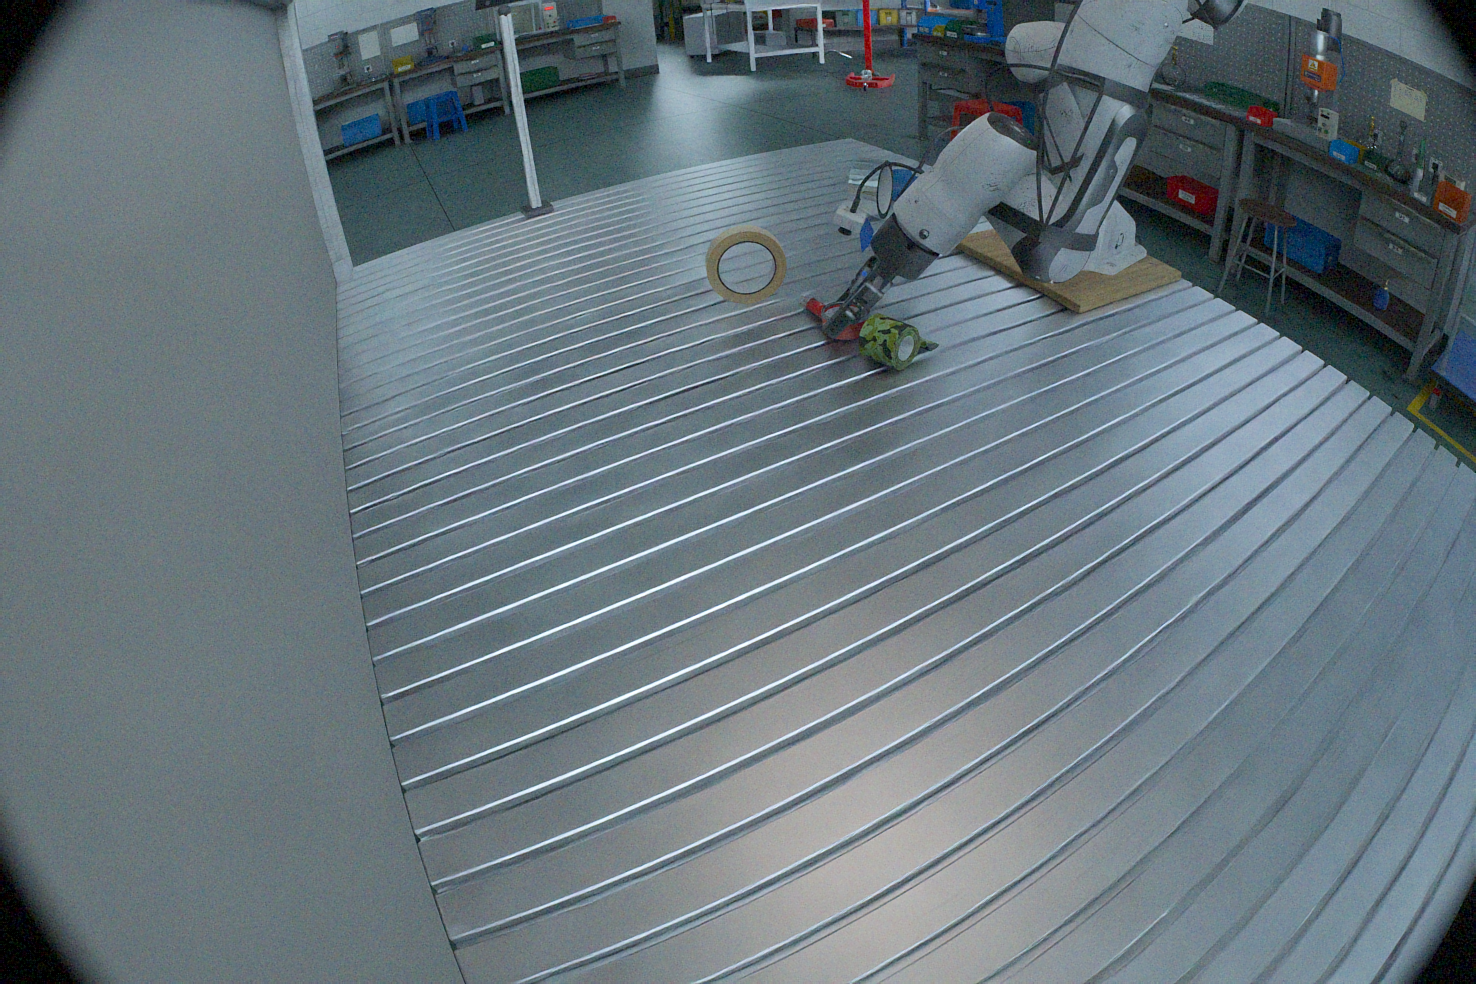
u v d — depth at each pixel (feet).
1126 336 3.087
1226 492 2.252
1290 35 8.270
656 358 3.177
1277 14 8.273
